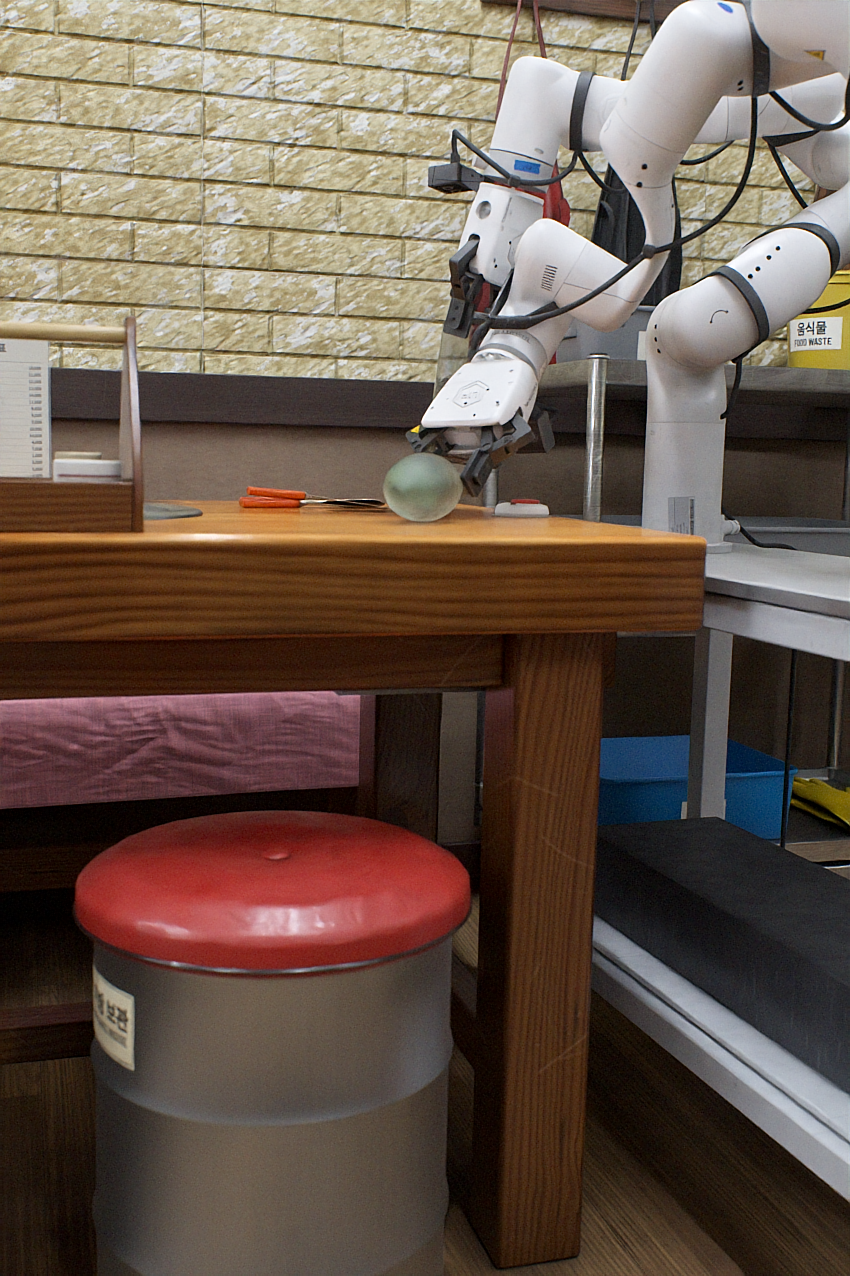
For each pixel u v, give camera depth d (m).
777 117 1.538
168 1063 1.035
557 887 1.277
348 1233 1.058
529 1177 1.310
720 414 1.620
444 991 1.127
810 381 1.929
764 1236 1.385
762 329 1.525
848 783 2.481
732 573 1.340
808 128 1.570
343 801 2.084
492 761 1.303
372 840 1.187
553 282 1.425
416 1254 1.110
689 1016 1.400
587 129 1.483
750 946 1.368
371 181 2.257
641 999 1.463
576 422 2.396
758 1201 1.450
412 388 2.303
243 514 1.421
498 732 1.285
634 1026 1.890
